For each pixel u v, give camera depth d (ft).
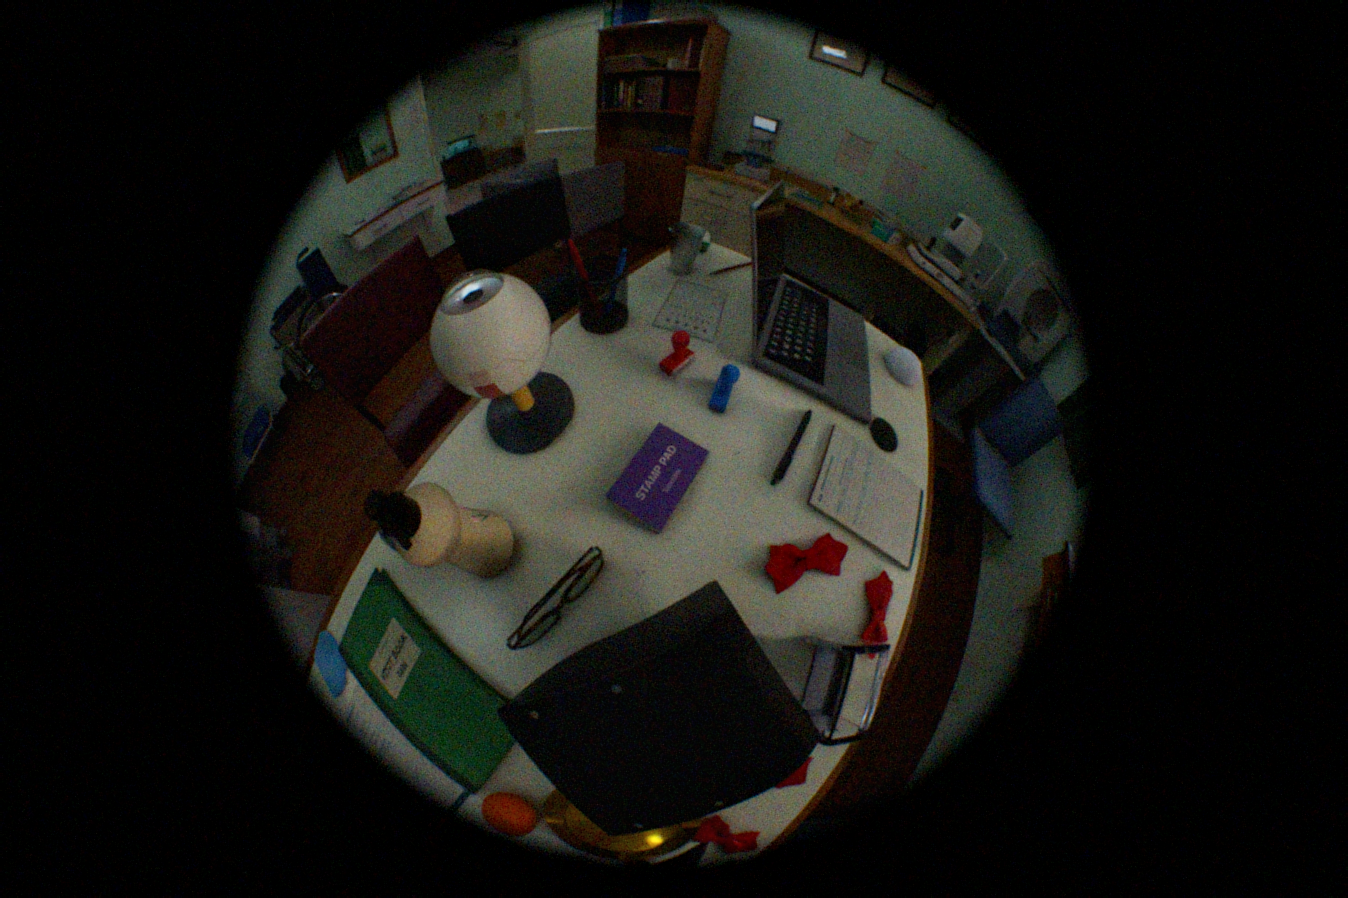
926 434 1.324
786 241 5.514
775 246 1.271
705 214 4.498
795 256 5.691
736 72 2.556
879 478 1.116
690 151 4.069
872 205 3.596
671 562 0.921
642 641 0.538
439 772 0.335
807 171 3.883
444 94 5.569
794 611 0.855
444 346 0.576
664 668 0.404
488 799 0.294
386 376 3.987
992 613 1.967
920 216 3.117
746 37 1.689
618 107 3.650
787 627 0.825
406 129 2.240
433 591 0.747
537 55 2.558
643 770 0.309
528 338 0.684
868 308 4.999
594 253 6.179
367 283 1.191
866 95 1.786
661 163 4.509
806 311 1.613
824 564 0.905
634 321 1.457
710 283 1.713
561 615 0.773
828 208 3.644
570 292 2.821
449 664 0.593
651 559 0.921
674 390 1.260
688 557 0.934
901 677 2.312
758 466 1.122
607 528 0.957
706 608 0.550
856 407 1.270
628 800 0.268
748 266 1.905
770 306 1.464
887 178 2.988
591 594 0.843
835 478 1.097
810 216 4.692
